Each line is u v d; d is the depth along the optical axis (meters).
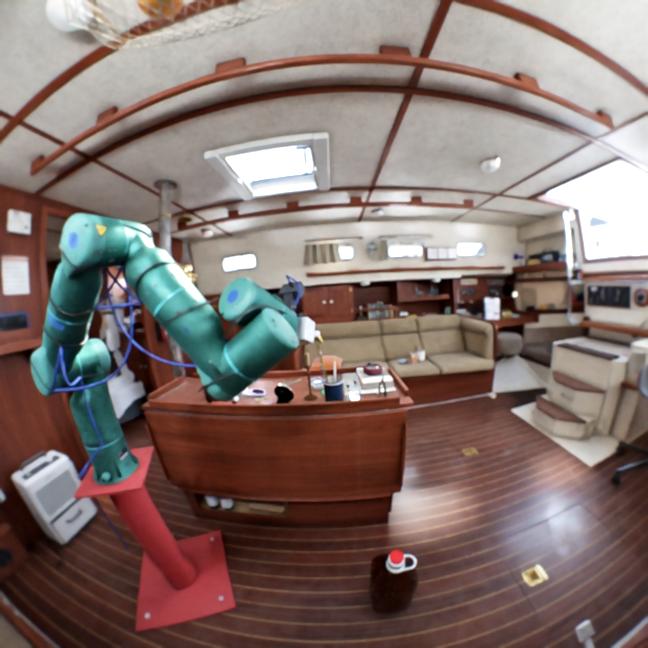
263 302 0.446
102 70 0.306
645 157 0.501
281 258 2.515
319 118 0.787
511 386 2.036
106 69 0.310
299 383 1.031
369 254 2.502
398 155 1.095
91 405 0.418
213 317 0.413
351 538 0.811
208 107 0.617
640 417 0.765
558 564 0.407
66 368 0.354
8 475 0.424
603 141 0.563
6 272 0.564
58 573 0.333
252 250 2.482
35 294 0.744
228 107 0.641
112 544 0.595
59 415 0.818
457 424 1.622
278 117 0.756
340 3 0.295
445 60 0.452
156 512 0.530
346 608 0.488
